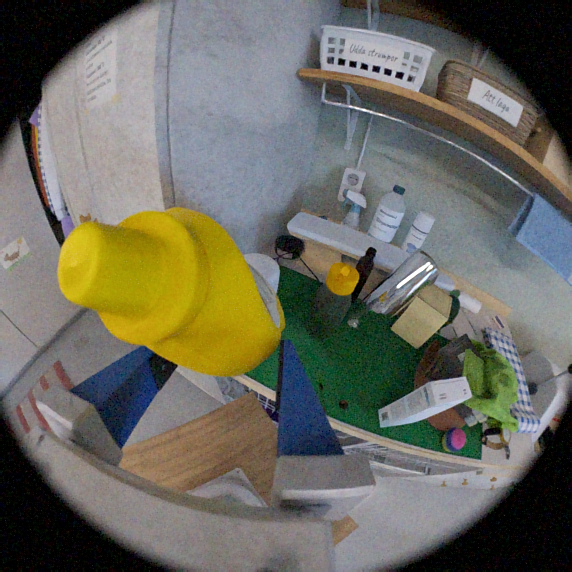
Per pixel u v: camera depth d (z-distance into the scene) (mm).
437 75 307
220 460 306
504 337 444
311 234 520
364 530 551
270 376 360
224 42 159
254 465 309
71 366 936
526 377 372
